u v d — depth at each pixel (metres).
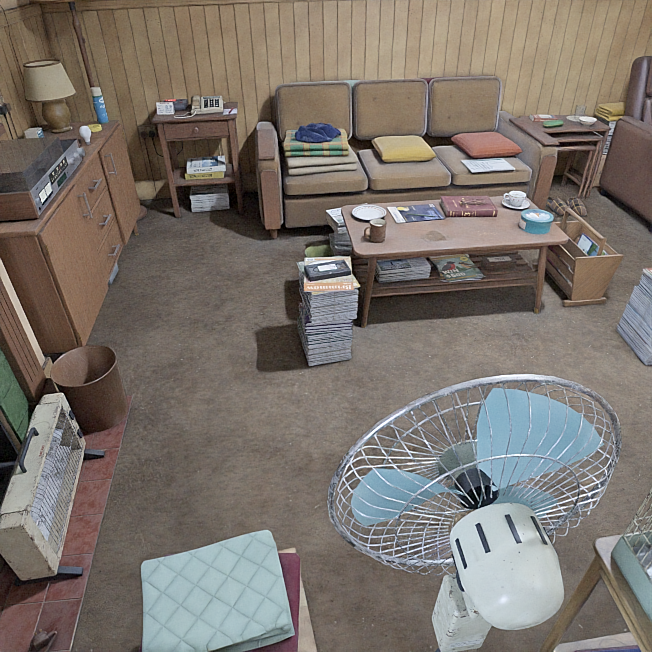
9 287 1.978
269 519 1.788
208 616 1.115
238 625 1.100
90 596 1.576
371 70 3.669
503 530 0.579
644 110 3.557
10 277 2.036
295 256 3.263
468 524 0.605
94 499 1.853
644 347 2.380
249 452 2.024
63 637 1.474
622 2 3.573
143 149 3.812
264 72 3.596
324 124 3.330
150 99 3.613
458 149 3.588
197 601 1.141
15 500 1.470
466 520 0.610
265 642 1.128
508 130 3.637
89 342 2.596
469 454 0.723
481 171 3.243
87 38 3.342
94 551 1.695
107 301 2.891
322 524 1.769
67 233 2.205
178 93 3.611
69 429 1.875
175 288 2.987
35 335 2.213
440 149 3.627
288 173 3.287
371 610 1.536
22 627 1.495
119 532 1.752
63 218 2.174
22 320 2.060
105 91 3.545
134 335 2.637
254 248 3.356
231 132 3.431
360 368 2.409
